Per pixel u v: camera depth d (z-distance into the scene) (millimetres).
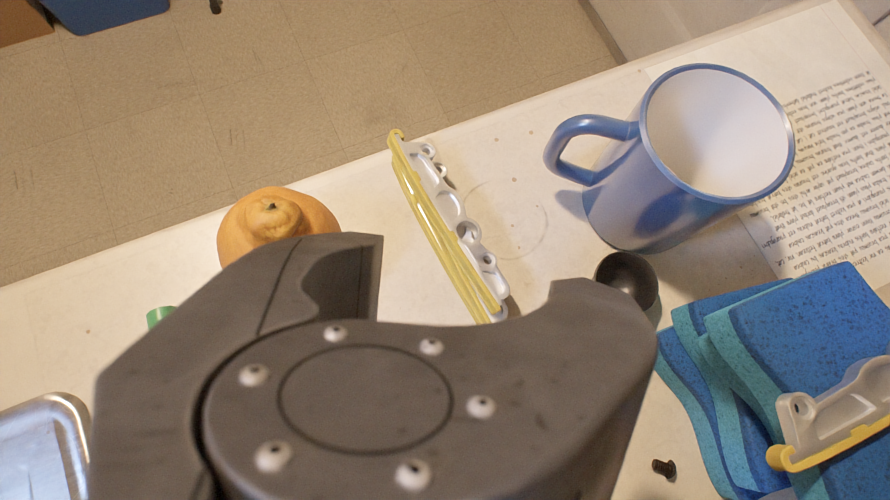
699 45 389
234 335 79
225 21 1449
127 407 61
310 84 1404
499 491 56
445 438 63
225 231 259
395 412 67
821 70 388
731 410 265
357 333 84
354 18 1479
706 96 285
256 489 52
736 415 261
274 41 1439
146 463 54
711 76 270
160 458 55
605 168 297
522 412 70
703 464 297
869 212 353
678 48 387
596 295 126
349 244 133
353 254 131
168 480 52
